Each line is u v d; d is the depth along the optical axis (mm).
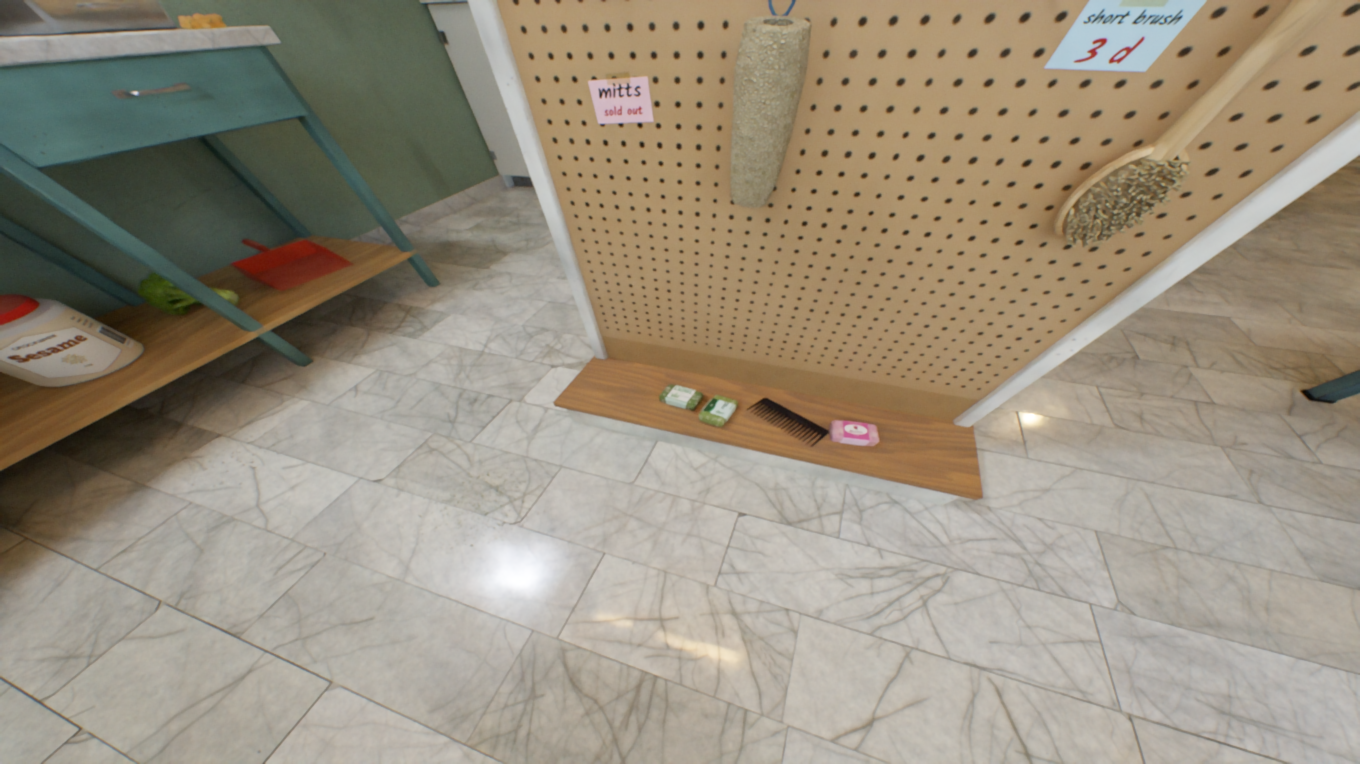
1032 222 457
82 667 638
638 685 602
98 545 787
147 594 720
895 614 661
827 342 722
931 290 570
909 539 752
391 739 564
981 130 399
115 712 595
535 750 552
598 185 578
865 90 398
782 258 595
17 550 784
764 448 779
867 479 789
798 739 553
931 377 722
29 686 621
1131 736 545
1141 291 479
